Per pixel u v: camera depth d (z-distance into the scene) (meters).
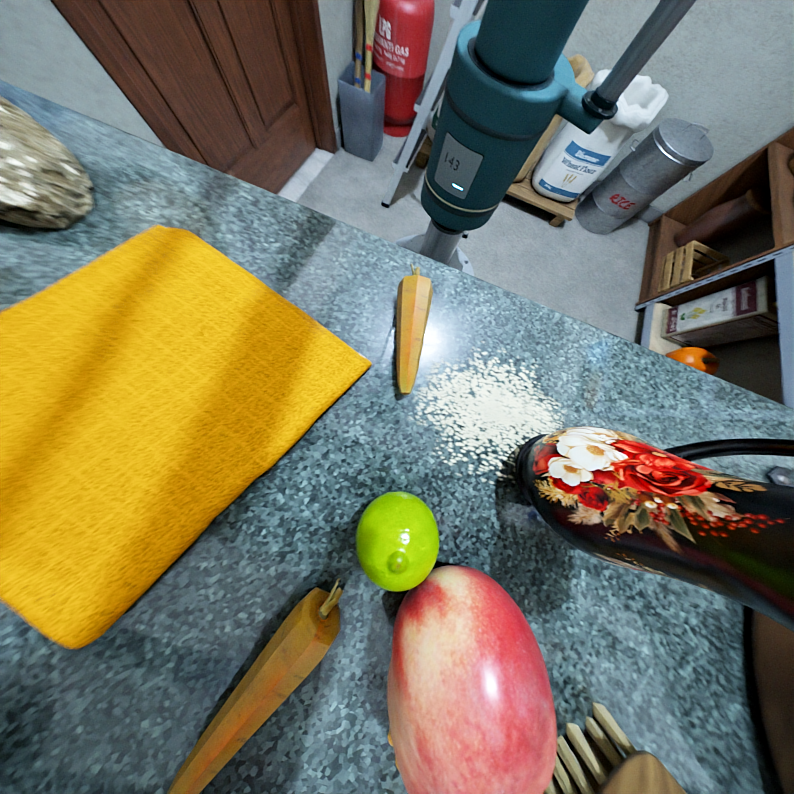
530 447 0.181
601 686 0.159
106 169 0.192
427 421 0.183
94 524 0.127
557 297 1.328
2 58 0.393
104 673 0.124
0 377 0.137
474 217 0.714
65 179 0.168
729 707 0.168
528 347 0.214
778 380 0.989
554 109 0.479
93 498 0.129
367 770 0.131
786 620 0.069
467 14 0.634
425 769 0.083
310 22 0.873
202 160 0.823
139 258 0.165
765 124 1.083
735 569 0.078
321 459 0.165
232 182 0.207
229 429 0.148
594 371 0.220
